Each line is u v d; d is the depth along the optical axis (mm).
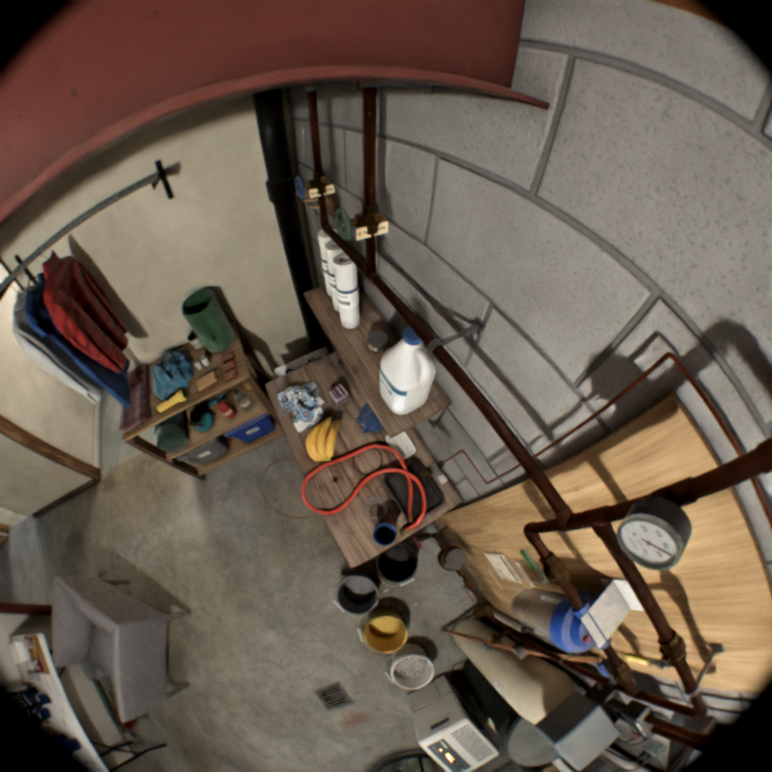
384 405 746
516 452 377
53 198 430
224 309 1380
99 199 585
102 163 497
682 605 190
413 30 127
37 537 1105
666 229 161
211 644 1099
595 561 393
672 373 212
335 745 750
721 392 156
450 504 984
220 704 825
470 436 744
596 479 354
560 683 435
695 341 175
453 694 842
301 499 1745
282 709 893
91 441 1692
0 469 733
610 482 327
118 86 66
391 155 483
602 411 298
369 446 1090
